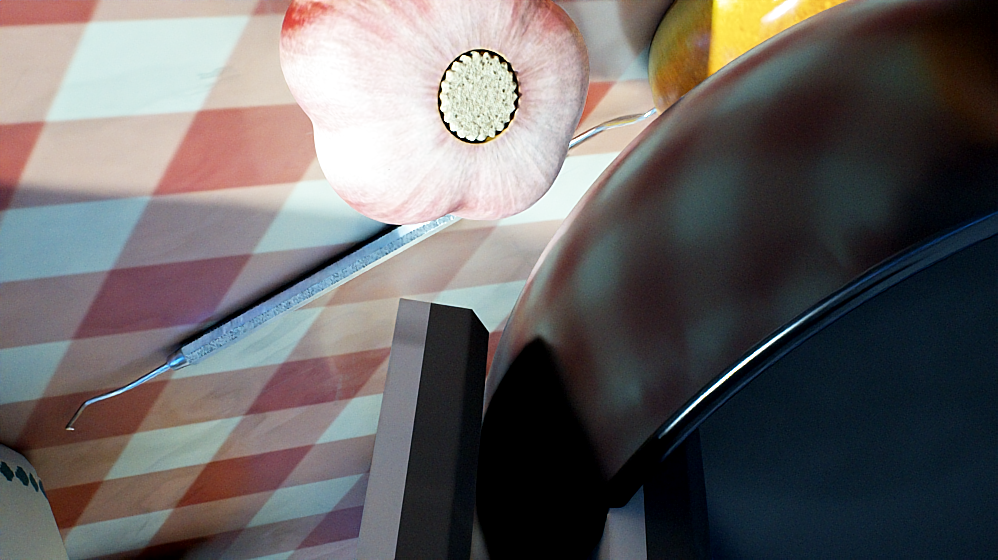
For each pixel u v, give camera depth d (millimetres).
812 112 169
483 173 339
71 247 411
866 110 166
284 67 334
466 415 174
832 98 169
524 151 342
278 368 513
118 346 465
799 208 162
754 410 235
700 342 161
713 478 239
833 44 176
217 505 597
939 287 232
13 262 408
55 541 491
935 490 250
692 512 165
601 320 173
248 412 535
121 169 389
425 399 174
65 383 474
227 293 460
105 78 356
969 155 157
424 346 182
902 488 249
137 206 405
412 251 475
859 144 163
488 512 185
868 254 154
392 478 162
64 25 336
